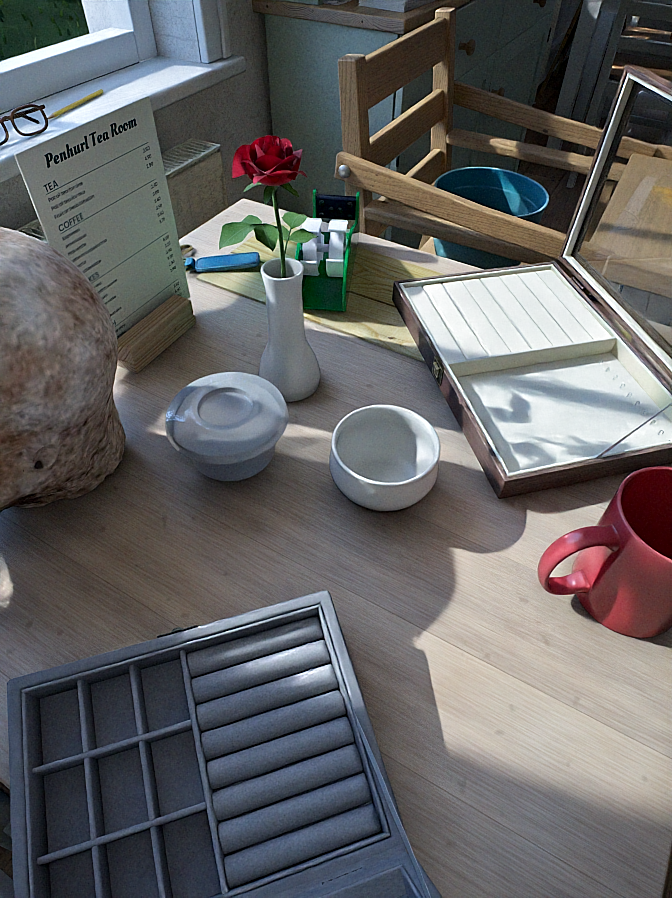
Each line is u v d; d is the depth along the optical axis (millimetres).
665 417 542
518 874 315
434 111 994
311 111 1307
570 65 2449
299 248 624
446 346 583
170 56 1162
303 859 305
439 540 460
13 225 923
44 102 980
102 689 355
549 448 513
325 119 1304
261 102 1350
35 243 369
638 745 360
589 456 508
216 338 628
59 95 1004
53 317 346
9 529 460
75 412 374
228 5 1145
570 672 391
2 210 897
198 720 336
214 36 1119
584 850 323
